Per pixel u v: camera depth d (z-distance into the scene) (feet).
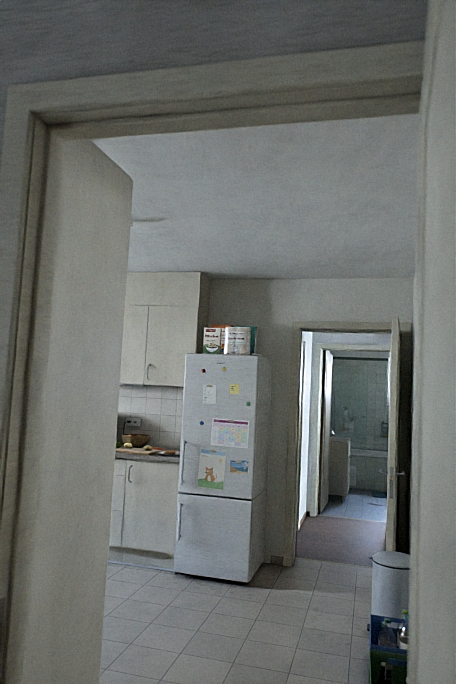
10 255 3.848
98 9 3.924
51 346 4.792
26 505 3.915
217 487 13.844
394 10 3.372
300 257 13.603
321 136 7.206
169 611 11.794
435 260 2.030
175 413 16.607
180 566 13.887
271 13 3.579
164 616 11.522
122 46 3.843
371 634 10.311
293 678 9.273
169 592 12.891
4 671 3.748
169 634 10.692
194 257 14.161
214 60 3.650
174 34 3.747
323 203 9.708
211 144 7.605
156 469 14.583
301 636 10.902
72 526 5.211
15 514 3.847
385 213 10.064
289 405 15.736
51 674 4.926
